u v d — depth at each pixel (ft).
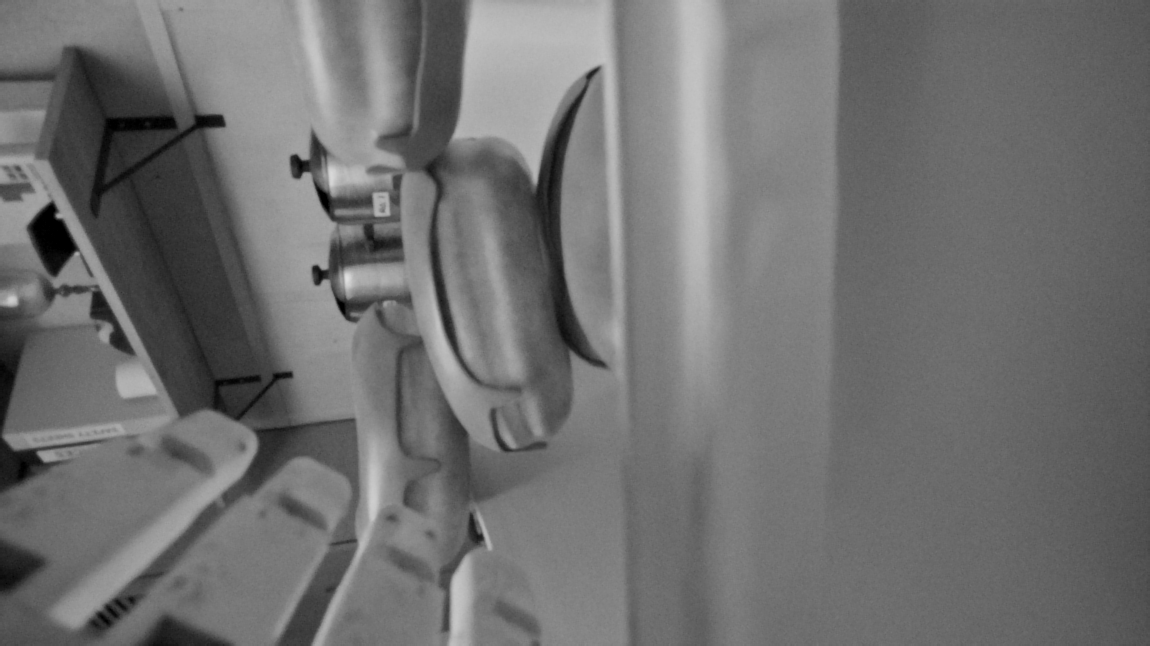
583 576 0.684
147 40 3.942
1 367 5.484
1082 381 0.368
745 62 0.254
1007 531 0.371
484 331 0.655
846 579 0.342
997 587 0.377
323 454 6.898
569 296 0.753
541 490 0.862
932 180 0.315
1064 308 0.354
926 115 0.309
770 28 0.253
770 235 0.267
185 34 3.964
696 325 0.277
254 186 4.827
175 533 0.362
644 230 0.275
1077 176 0.342
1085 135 0.339
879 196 0.308
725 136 0.257
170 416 5.041
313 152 3.749
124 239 4.309
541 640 0.390
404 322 0.879
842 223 0.304
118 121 4.248
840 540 0.336
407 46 0.501
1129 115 0.346
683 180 0.271
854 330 0.316
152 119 4.287
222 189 4.787
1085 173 0.343
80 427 4.920
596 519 0.783
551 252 0.740
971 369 0.342
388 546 0.411
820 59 0.258
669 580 0.307
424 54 0.505
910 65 0.302
